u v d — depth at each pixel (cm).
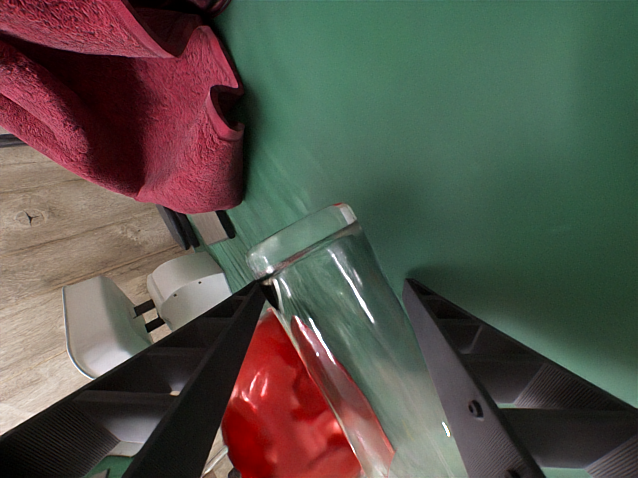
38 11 7.0
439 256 8.2
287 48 9.0
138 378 5.9
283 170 13.1
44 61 11.5
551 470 8.7
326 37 7.6
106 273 50.8
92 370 27.3
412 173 7.5
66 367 45.1
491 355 5.3
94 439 5.3
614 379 5.9
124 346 29.5
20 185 44.5
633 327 5.2
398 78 6.6
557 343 6.6
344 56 7.5
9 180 43.6
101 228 51.3
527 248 6.1
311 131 10.1
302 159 11.4
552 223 5.5
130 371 5.7
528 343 7.2
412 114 6.7
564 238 5.5
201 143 11.1
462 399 5.0
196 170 12.3
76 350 26.7
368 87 7.3
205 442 5.3
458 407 5.2
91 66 12.4
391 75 6.7
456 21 5.2
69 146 12.2
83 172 13.6
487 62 5.1
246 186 17.8
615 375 5.9
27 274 43.5
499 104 5.3
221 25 11.4
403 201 8.3
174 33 9.8
